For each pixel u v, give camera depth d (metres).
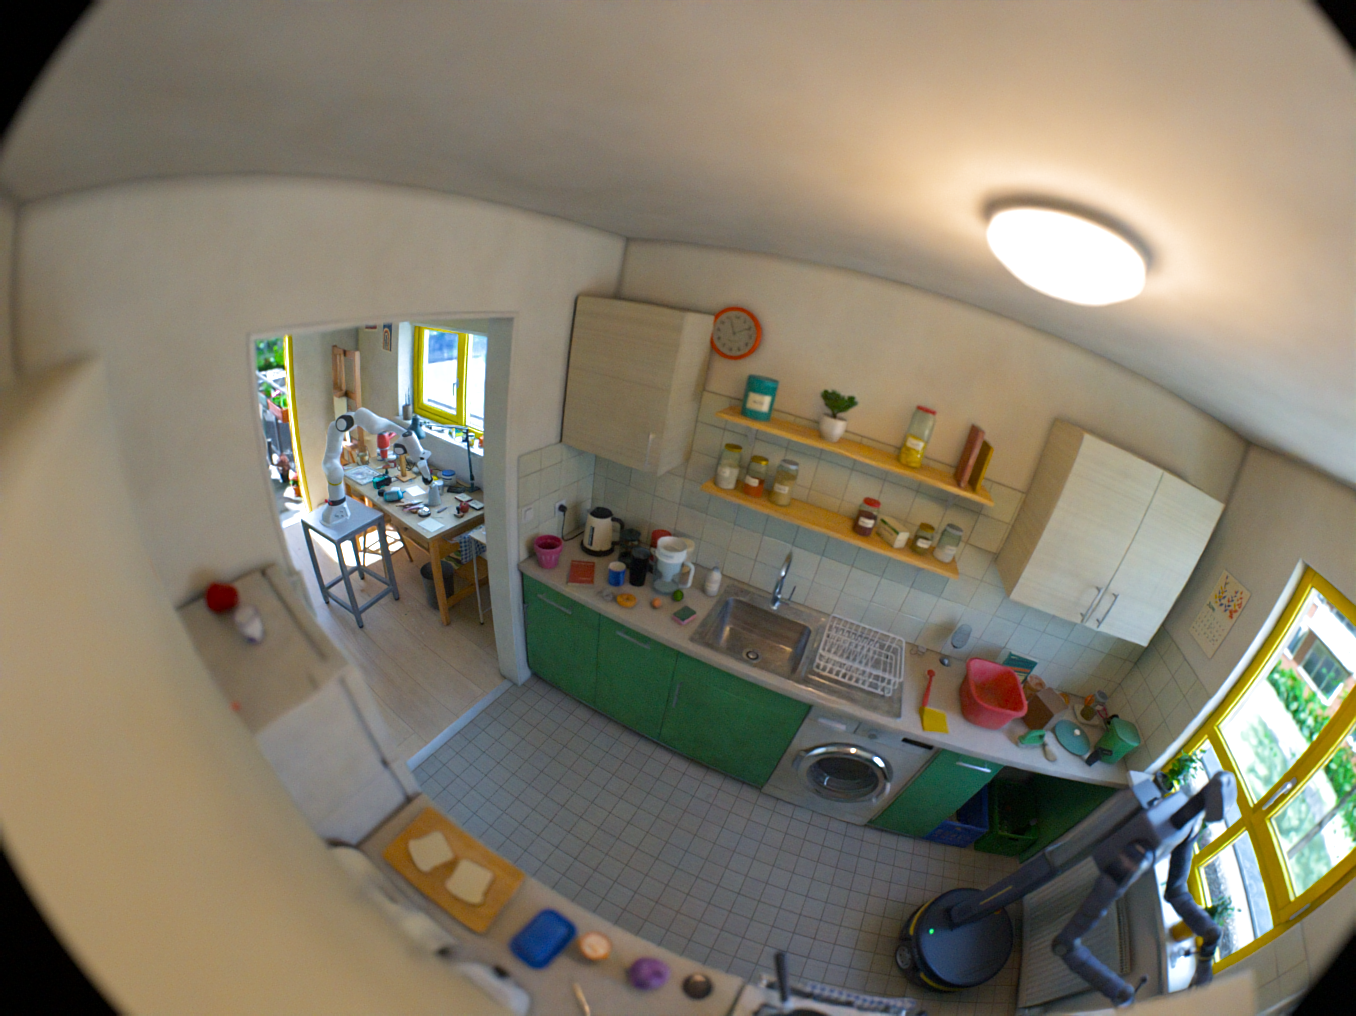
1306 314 0.155
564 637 2.100
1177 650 1.193
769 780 1.926
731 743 1.888
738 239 1.489
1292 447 0.577
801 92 0.351
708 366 1.973
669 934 1.224
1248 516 0.931
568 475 2.197
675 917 1.305
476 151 0.644
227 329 0.587
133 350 0.362
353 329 3.050
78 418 0.085
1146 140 0.165
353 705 0.705
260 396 3.243
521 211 1.303
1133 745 1.136
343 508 2.202
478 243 1.209
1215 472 1.104
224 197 0.432
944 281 1.213
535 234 1.414
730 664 1.703
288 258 0.668
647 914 1.299
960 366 1.542
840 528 1.795
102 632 0.069
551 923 0.658
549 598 2.043
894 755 1.586
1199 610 1.132
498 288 1.374
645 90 0.400
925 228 0.741
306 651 0.673
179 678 0.183
